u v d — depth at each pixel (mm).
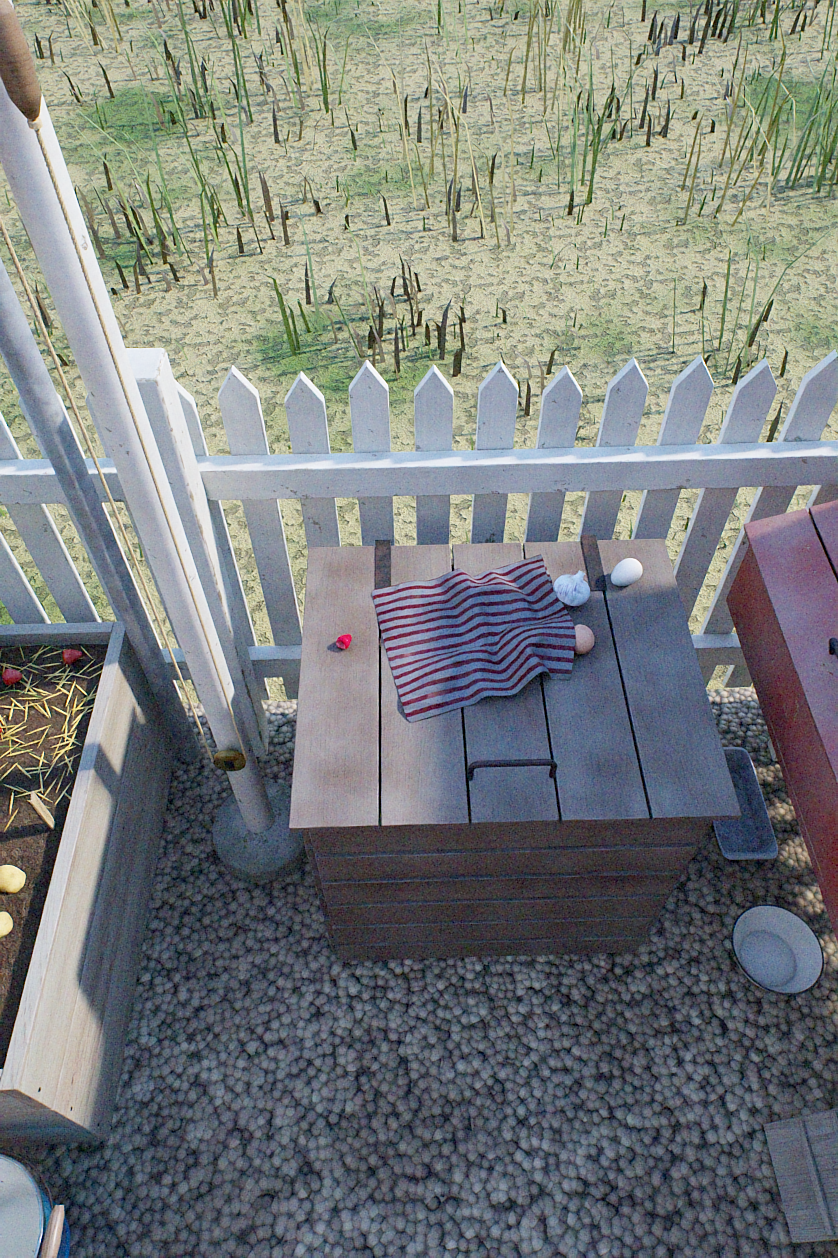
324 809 1247
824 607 1336
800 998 1757
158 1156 1595
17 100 729
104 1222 1537
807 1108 1639
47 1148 1605
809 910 1866
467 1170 1579
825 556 1387
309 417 1459
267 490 1528
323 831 1242
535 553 1553
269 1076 1673
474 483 1530
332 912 1557
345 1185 1566
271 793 1959
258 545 1697
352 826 1233
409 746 1311
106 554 1525
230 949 1818
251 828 1876
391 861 1391
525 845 1358
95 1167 1587
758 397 1456
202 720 2161
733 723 2150
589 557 1543
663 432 1508
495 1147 1600
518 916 1601
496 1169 1580
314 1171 1579
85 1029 1502
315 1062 1687
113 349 927
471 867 1419
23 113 742
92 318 923
